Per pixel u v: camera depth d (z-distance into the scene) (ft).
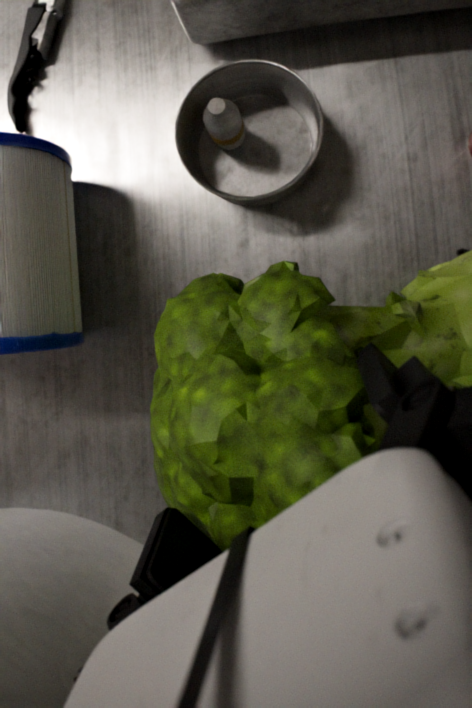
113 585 0.906
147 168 1.036
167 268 1.016
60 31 1.111
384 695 0.171
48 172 0.863
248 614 0.275
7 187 0.808
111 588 0.898
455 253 0.850
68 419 1.071
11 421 1.114
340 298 0.911
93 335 1.060
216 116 0.816
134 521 1.018
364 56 0.908
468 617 0.181
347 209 0.912
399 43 0.888
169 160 1.022
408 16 0.883
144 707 0.269
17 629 0.746
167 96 1.028
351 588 0.233
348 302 0.907
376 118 0.899
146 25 1.048
